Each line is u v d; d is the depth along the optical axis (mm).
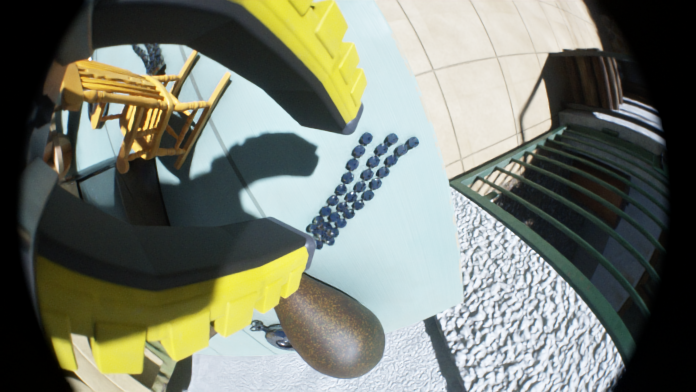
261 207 129
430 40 485
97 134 88
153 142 67
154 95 53
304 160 118
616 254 432
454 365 163
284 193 126
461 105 577
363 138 110
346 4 80
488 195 499
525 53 458
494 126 603
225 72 92
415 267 155
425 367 186
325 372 107
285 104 52
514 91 538
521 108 565
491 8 388
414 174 124
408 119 110
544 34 378
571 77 375
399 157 119
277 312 123
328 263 149
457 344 183
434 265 156
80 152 88
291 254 55
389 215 135
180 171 115
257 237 51
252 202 127
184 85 91
